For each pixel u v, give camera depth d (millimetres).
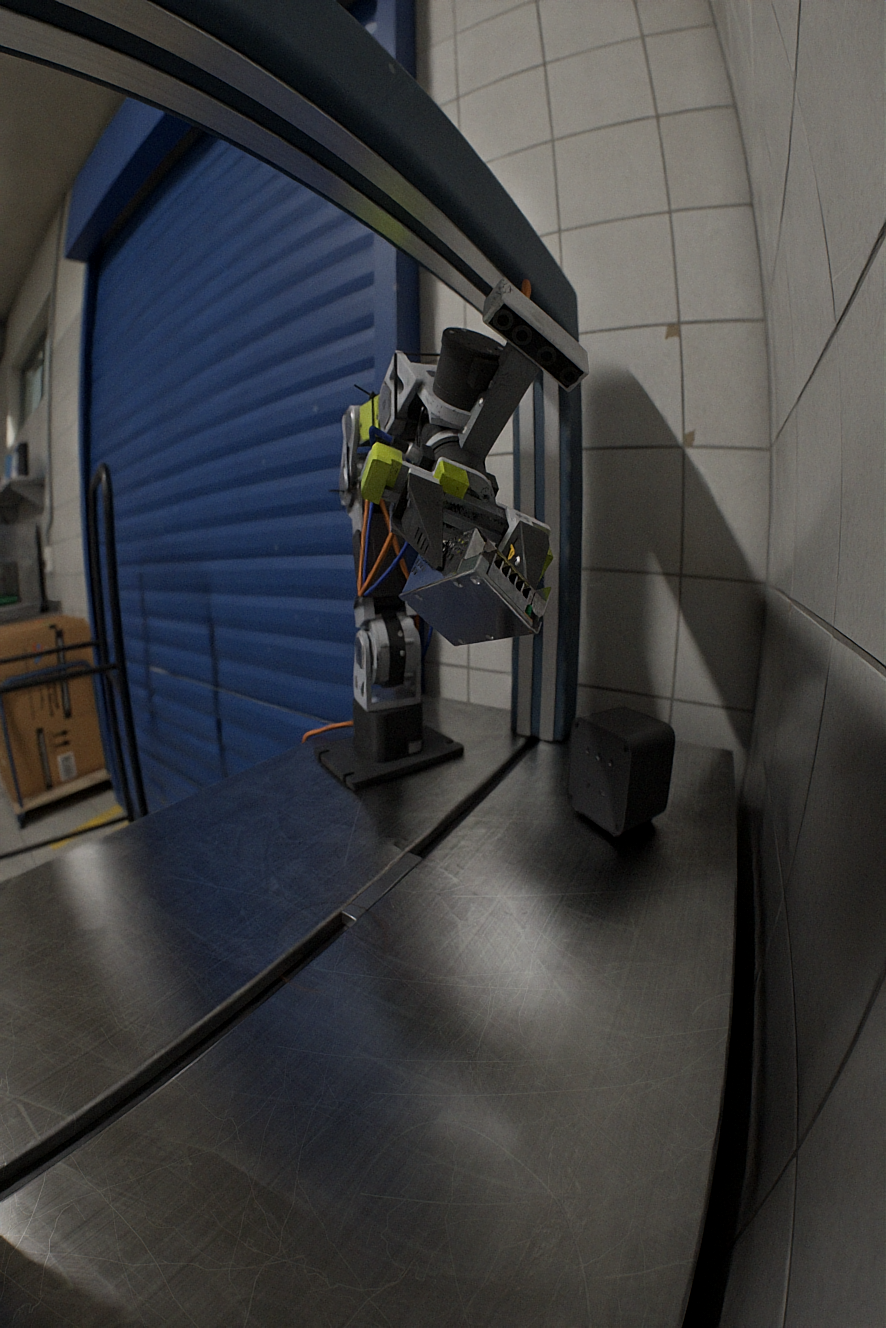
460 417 373
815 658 303
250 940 343
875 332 154
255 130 227
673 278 616
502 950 337
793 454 408
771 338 510
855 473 209
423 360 899
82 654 2091
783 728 408
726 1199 199
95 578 1456
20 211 1982
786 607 447
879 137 97
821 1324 59
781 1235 112
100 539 1864
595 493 764
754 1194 160
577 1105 218
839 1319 54
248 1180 179
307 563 1100
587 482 768
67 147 1667
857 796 182
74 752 2135
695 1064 226
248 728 1340
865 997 125
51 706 1990
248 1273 137
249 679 1304
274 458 1119
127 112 1131
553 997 292
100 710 2080
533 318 310
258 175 1029
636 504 728
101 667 1127
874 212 124
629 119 576
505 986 304
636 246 634
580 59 582
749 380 588
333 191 303
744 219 527
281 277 1026
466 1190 180
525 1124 211
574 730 506
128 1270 124
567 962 320
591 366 724
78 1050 227
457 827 501
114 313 1603
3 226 2033
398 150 269
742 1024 329
